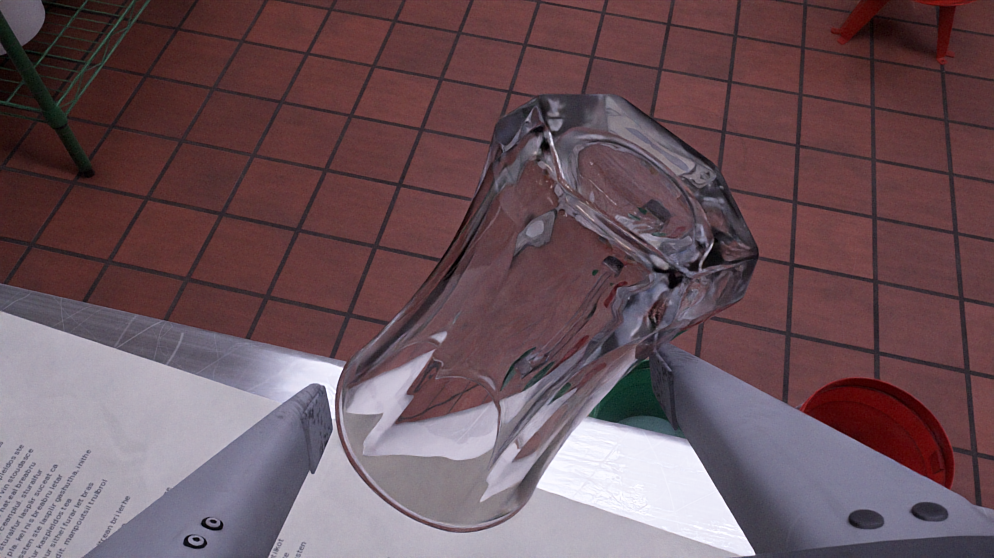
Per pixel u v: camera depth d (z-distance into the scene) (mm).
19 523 340
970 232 1571
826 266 1519
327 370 382
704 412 166
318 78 1750
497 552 339
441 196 1585
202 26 1828
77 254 1490
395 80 1752
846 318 1459
